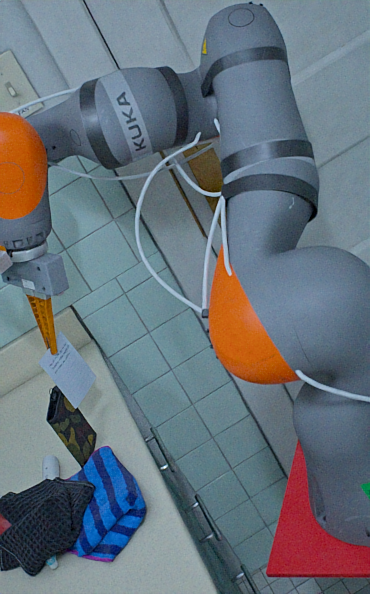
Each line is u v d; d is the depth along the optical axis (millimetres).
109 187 1755
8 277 1496
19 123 1335
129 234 1811
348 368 1214
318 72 1799
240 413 2095
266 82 1303
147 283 1872
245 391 2059
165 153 1772
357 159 1926
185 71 1713
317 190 1310
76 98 1378
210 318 1255
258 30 1315
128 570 1362
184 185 1814
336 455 1300
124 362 1937
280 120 1301
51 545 1406
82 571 1401
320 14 1761
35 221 1394
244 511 2231
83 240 1786
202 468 2131
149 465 1516
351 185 1949
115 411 1666
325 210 1956
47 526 1412
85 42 1611
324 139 1868
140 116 1350
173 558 1341
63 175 1716
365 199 1976
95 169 1731
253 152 1282
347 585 2184
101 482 1485
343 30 1790
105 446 1566
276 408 2108
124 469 1507
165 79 1382
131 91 1349
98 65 1636
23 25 1586
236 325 1209
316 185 1303
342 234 1997
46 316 1490
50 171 1704
